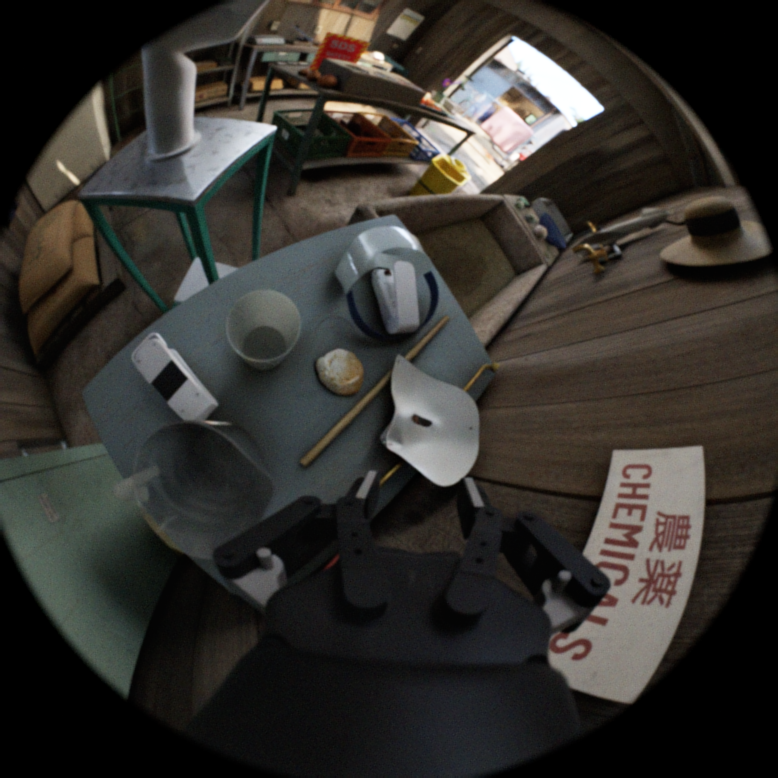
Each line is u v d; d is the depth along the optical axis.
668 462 0.084
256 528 0.070
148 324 0.746
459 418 0.332
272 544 0.066
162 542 0.424
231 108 0.905
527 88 1.937
